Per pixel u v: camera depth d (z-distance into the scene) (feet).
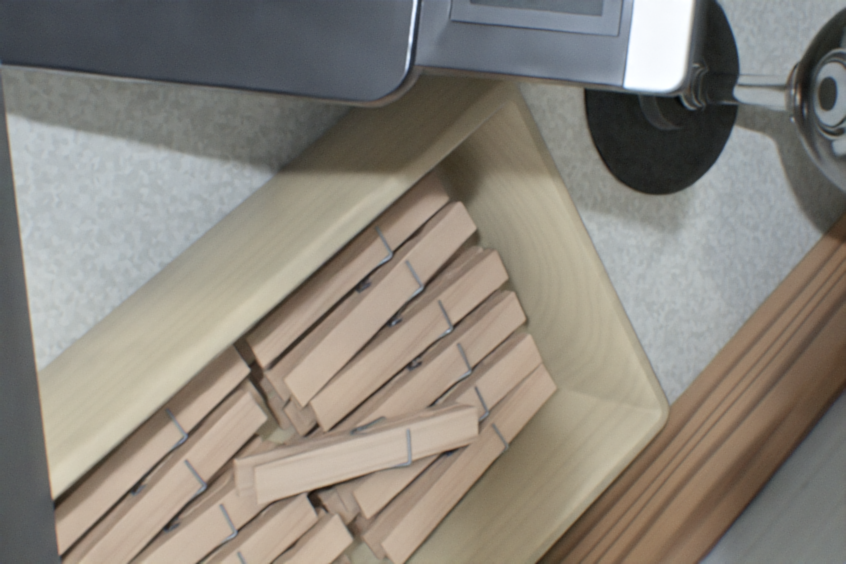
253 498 1.520
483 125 1.593
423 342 1.614
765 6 1.972
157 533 1.490
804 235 2.058
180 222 1.548
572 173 1.824
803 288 2.003
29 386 0.238
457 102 1.542
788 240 2.041
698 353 1.971
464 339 1.644
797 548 1.758
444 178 1.689
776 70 1.995
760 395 1.888
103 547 1.435
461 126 1.515
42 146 1.459
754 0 1.960
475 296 1.646
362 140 1.565
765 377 1.908
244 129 1.576
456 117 1.519
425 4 1.091
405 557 1.631
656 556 1.763
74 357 1.460
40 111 1.454
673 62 1.057
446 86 1.581
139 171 1.517
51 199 1.470
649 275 1.909
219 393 1.487
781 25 1.992
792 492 1.826
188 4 1.123
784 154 2.020
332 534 1.576
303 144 1.617
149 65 1.131
